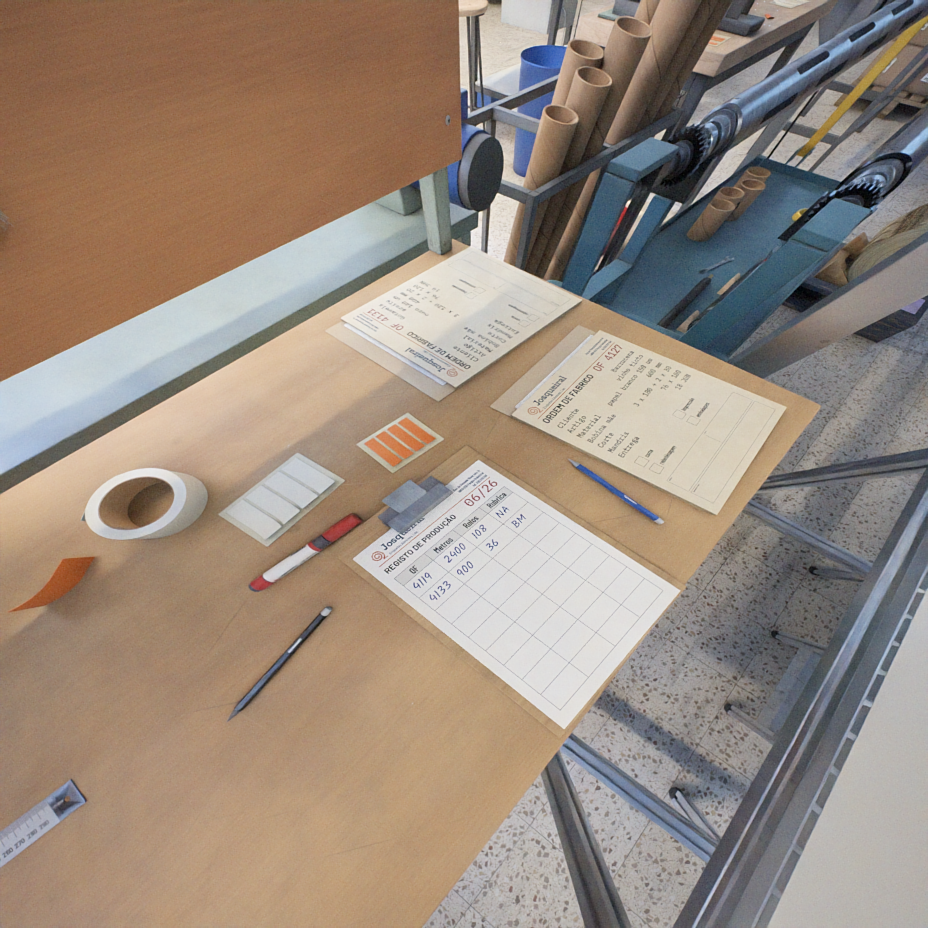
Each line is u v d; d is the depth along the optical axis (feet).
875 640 1.297
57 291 0.710
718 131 1.437
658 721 3.189
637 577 0.971
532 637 0.904
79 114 0.566
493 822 0.763
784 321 5.304
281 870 0.725
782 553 3.846
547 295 1.406
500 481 1.082
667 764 3.061
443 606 0.930
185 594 0.940
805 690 1.359
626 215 3.693
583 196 3.095
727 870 1.111
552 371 1.268
